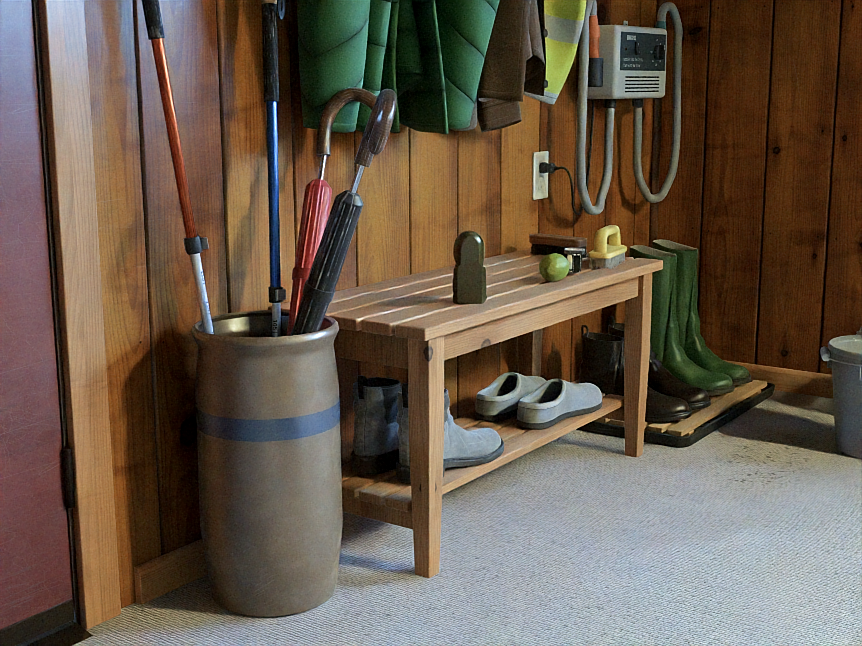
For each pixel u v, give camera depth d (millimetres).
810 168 3154
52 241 1747
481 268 2126
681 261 3208
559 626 1869
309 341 1827
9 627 1755
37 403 1758
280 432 1830
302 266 1968
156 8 1786
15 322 1711
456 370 2680
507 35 2404
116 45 1803
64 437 1805
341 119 2052
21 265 1708
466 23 2245
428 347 1963
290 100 2133
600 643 1811
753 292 3301
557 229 2988
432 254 2551
